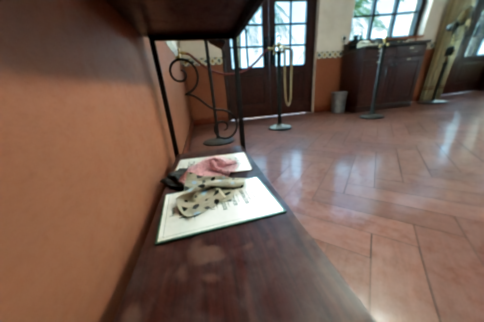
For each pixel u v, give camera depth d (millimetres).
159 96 971
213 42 1798
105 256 345
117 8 557
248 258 355
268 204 505
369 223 758
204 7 578
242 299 288
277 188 1067
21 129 232
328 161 1368
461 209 808
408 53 3068
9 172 213
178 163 848
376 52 2949
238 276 323
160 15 615
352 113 3196
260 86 3327
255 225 439
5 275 199
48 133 266
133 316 280
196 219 468
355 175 1141
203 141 2172
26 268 217
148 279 331
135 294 309
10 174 213
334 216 811
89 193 326
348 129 2197
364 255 624
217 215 477
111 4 534
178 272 339
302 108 3626
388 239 679
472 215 774
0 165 206
